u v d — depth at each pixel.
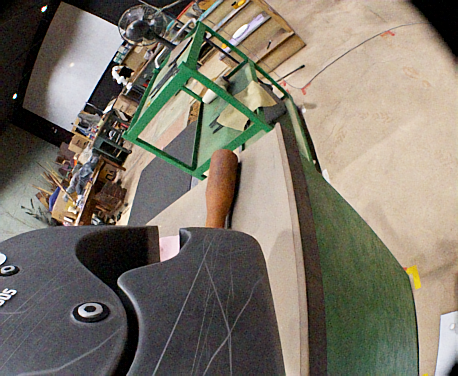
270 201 0.246
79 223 3.358
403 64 0.981
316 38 1.753
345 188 1.123
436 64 0.779
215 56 3.681
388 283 0.385
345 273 0.248
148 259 0.098
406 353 0.374
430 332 0.554
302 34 1.955
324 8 1.823
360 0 1.413
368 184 1.023
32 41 5.294
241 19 2.130
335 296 0.213
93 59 6.255
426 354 0.524
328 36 1.629
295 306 0.177
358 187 1.063
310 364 0.143
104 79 6.919
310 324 0.159
